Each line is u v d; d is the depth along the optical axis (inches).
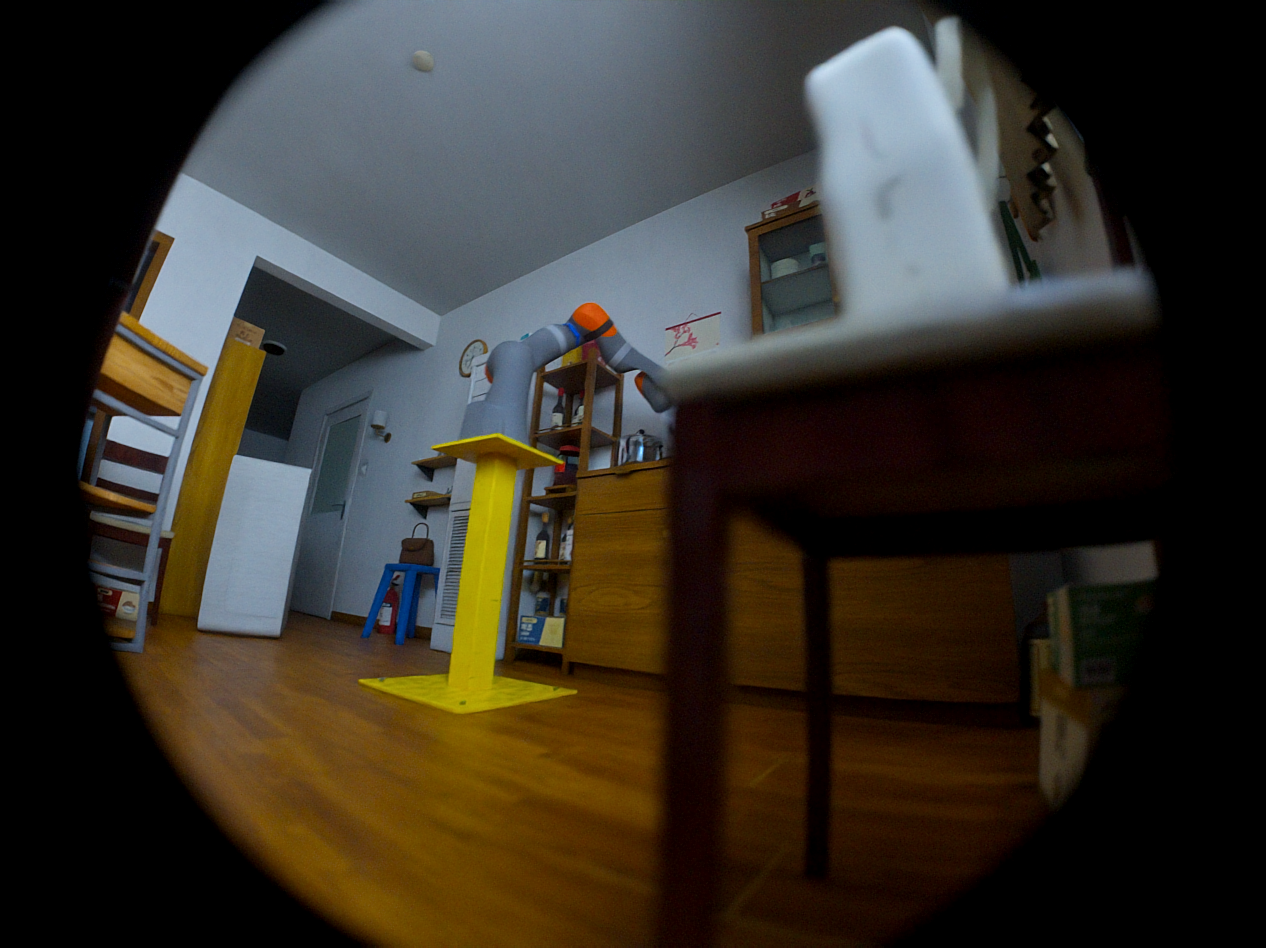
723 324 94.24
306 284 125.09
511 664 86.35
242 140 89.81
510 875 18.40
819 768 20.18
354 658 75.50
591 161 99.75
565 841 22.01
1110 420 6.97
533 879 18.26
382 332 171.36
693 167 100.02
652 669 65.54
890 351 8.83
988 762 33.25
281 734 32.59
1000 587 45.95
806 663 21.76
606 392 107.16
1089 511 17.76
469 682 56.79
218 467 109.41
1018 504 18.82
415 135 93.19
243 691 43.12
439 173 103.15
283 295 148.64
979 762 33.51
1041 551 18.42
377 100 84.70
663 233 110.66
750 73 78.76
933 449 8.37
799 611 56.92
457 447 64.47
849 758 36.79
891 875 18.35
